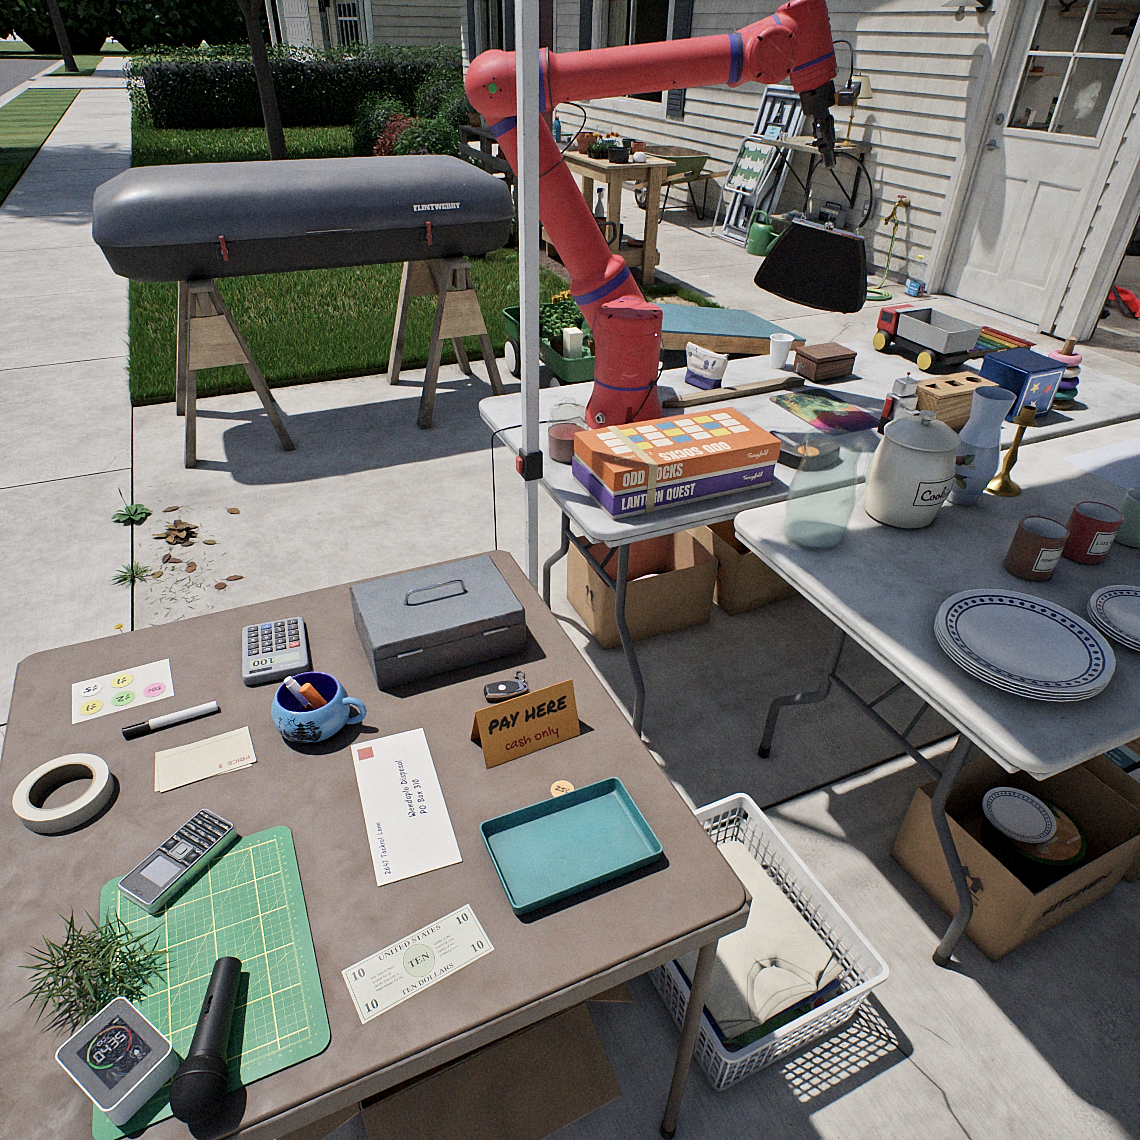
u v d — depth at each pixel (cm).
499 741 110.5
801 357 228.5
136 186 288.5
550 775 109.9
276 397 400.2
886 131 578.4
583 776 109.9
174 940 89.1
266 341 453.0
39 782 105.2
